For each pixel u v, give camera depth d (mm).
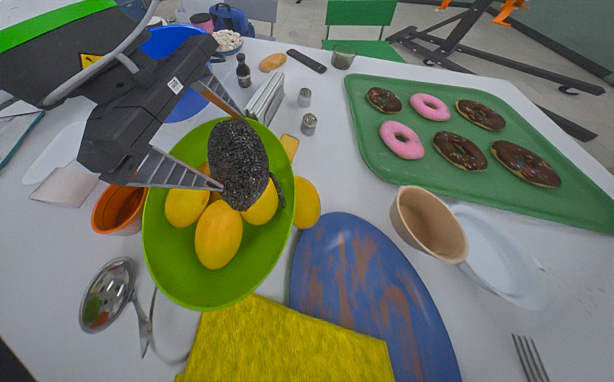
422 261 296
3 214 359
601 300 262
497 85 602
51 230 338
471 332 244
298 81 641
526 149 412
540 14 1757
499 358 230
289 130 490
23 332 253
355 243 312
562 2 1613
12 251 317
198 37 206
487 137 458
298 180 354
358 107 542
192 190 314
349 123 502
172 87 144
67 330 253
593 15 1419
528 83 1312
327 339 237
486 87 596
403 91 588
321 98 576
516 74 1389
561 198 356
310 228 322
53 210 363
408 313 255
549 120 494
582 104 1155
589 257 295
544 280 254
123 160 147
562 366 224
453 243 274
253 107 445
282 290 276
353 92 589
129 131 110
